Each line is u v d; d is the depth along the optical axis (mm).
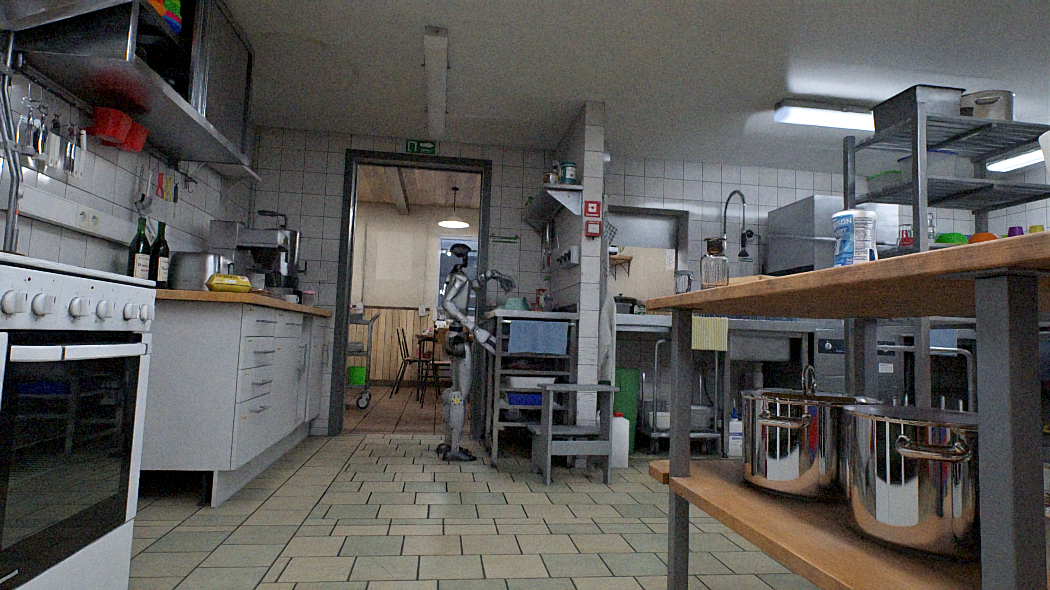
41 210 1996
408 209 8511
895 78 3204
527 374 3521
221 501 2512
